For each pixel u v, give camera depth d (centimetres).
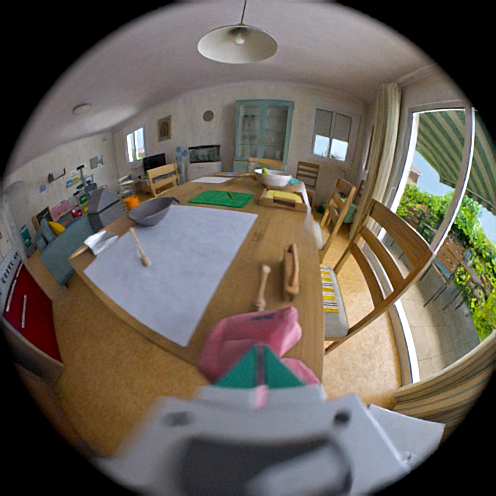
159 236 41.6
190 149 238.8
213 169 259.4
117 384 44.0
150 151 279.1
